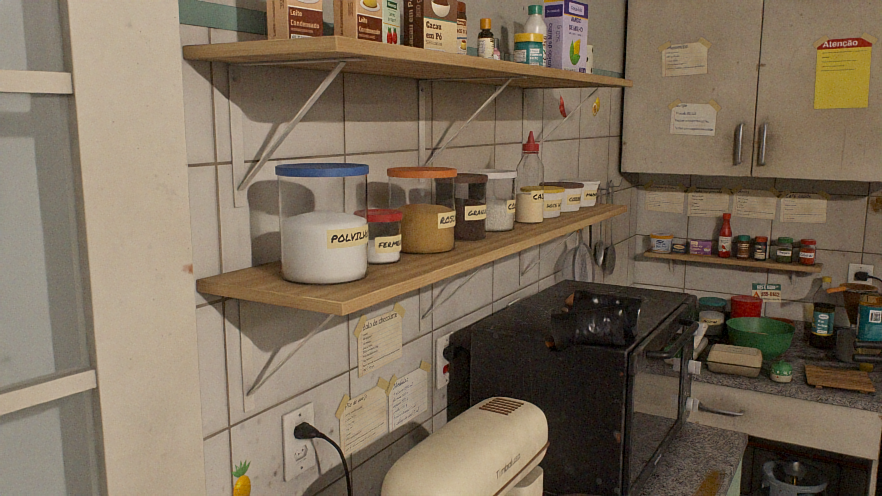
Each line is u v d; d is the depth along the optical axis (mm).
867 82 2274
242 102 1100
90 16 724
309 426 1260
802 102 2372
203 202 1053
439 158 1609
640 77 2614
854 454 2192
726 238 2766
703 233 2878
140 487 823
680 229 2919
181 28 994
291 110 1193
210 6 1031
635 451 1489
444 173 1232
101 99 742
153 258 806
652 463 1607
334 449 1373
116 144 759
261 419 1196
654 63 2583
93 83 733
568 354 1474
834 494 2780
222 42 1057
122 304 783
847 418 2187
